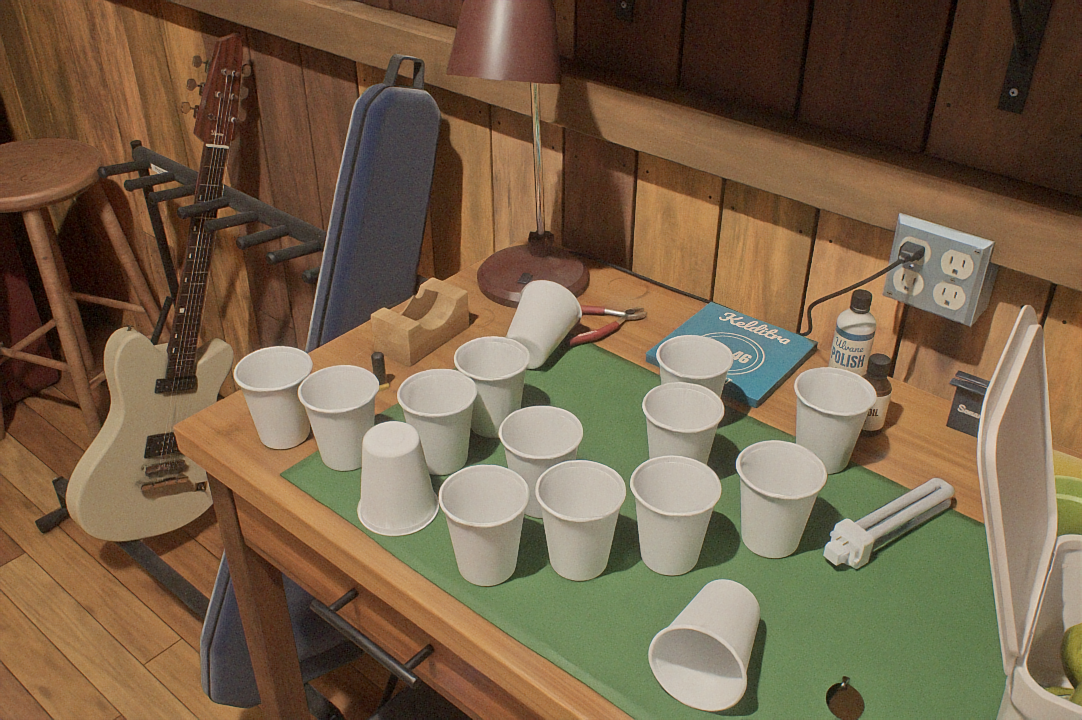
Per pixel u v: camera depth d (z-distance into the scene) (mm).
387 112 1396
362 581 977
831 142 1142
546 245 1389
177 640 1958
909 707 822
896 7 1061
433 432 1012
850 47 1112
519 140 1508
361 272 1469
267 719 1424
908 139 1114
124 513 1972
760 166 1198
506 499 941
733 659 853
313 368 1219
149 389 1910
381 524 981
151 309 2443
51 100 2513
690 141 1248
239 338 2395
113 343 1841
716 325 1272
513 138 1514
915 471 1062
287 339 2241
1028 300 1102
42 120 2597
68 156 2220
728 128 1205
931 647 871
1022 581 707
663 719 813
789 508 908
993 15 1003
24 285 2471
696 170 1319
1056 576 794
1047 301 1096
